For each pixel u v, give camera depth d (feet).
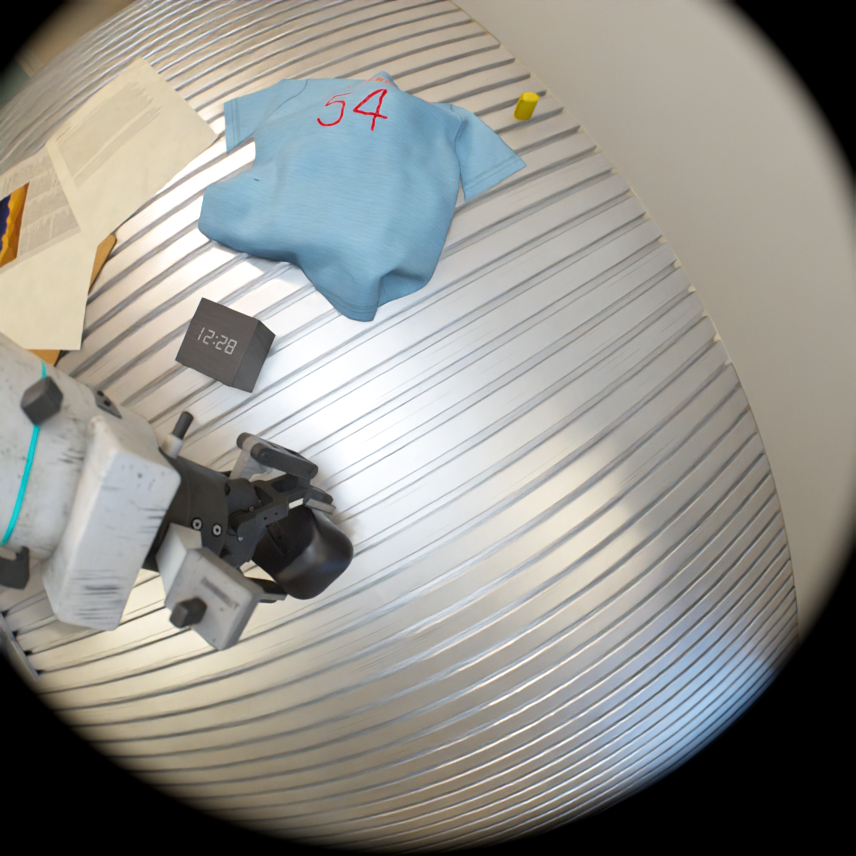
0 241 1.460
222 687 1.244
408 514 1.373
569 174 1.568
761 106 0.756
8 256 1.449
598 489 1.397
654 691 1.262
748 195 1.015
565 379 1.489
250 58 1.629
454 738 1.260
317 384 1.425
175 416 1.394
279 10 1.691
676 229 1.453
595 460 1.411
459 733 1.240
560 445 1.416
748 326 1.301
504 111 1.605
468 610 1.327
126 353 1.420
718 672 1.268
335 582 1.332
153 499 0.521
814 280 0.889
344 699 1.259
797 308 1.013
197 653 1.298
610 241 1.534
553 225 1.530
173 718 1.197
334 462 1.391
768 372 1.275
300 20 1.676
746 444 1.441
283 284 1.470
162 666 1.272
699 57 0.850
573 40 1.291
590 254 1.519
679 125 1.129
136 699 1.208
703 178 1.173
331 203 1.309
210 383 1.427
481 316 1.473
